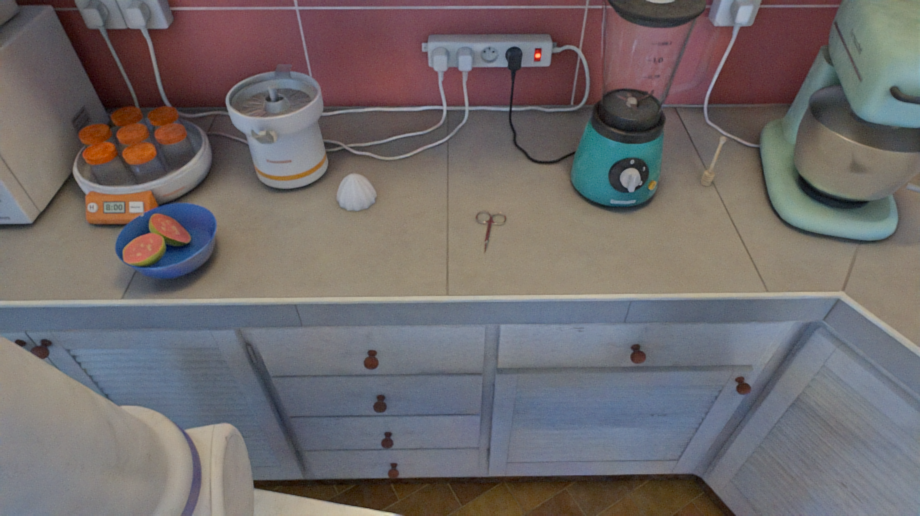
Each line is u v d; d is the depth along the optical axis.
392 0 1.178
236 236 1.053
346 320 0.985
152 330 1.098
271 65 1.275
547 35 1.228
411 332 1.116
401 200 1.124
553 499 1.655
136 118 1.139
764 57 1.282
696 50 1.267
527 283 0.975
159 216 1.003
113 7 1.139
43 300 0.946
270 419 1.346
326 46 1.246
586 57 1.275
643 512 1.632
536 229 1.068
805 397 1.191
